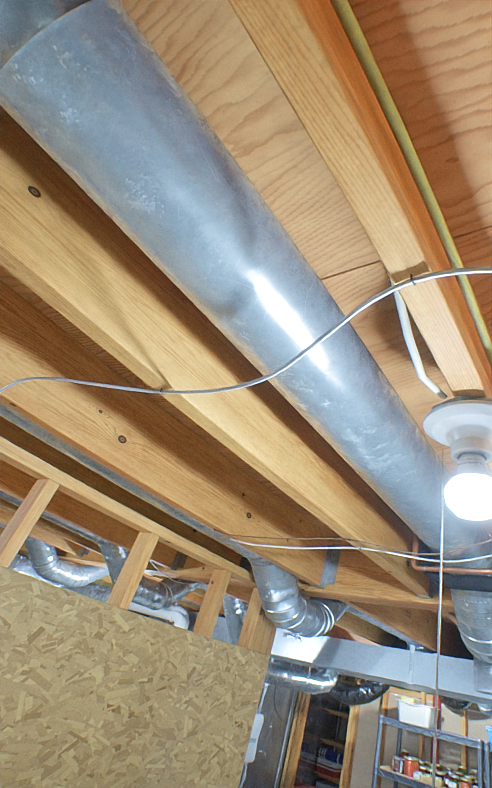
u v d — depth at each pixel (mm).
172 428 1198
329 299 556
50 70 326
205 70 479
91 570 2757
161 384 662
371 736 4330
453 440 519
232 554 1868
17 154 525
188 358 706
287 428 901
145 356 633
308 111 299
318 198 583
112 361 1053
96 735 1045
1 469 1563
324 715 5936
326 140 314
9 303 894
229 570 1598
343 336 572
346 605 1846
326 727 5912
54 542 2456
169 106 372
